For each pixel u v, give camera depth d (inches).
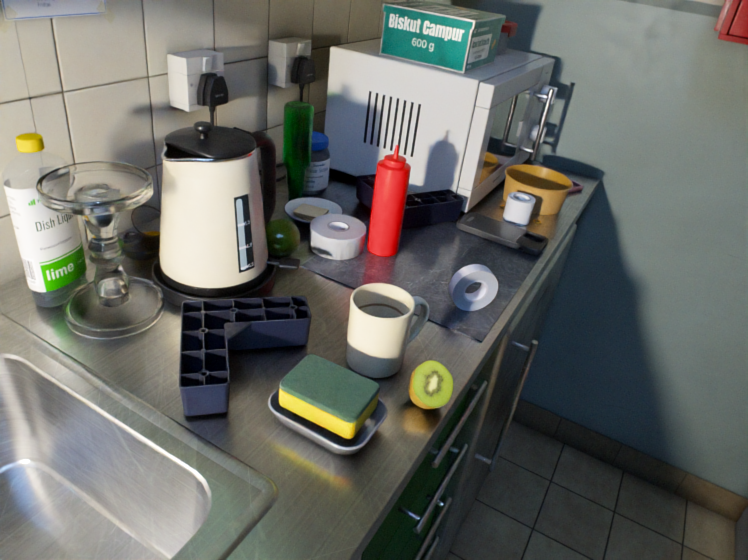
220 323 27.96
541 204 46.84
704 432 63.81
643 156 55.00
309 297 32.98
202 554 18.97
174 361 27.01
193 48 37.01
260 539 19.80
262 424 24.33
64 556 24.93
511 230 42.89
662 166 54.51
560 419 72.75
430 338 31.00
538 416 74.26
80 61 30.43
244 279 31.09
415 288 35.02
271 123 47.15
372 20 55.22
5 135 28.30
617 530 63.49
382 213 36.24
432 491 42.38
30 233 26.71
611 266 61.23
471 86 40.08
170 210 28.79
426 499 40.50
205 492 21.43
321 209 41.24
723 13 46.69
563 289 65.20
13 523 25.91
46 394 25.69
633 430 68.33
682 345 60.91
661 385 64.07
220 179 27.87
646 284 60.13
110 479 25.59
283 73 43.66
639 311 61.76
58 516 26.52
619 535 62.95
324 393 23.30
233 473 21.91
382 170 34.92
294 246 35.58
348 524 20.73
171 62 35.34
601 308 63.84
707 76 49.55
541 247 40.88
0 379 26.37
